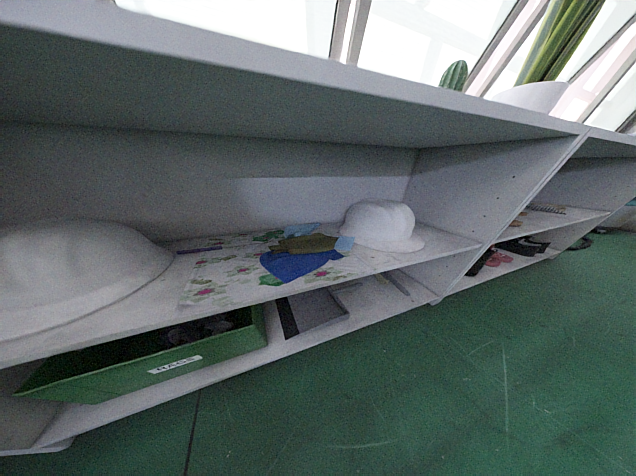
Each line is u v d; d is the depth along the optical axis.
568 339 0.588
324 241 0.441
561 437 0.373
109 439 0.360
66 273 0.233
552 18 0.362
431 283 0.692
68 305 0.237
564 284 0.868
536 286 0.850
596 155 0.747
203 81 0.129
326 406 0.415
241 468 0.329
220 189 0.437
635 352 0.550
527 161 0.370
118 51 0.095
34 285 0.220
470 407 0.418
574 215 0.798
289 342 0.489
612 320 0.665
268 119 0.236
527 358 0.527
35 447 0.305
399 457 0.344
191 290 0.288
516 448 0.358
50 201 0.340
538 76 0.403
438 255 0.427
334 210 0.613
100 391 0.332
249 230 0.541
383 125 0.259
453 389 0.451
